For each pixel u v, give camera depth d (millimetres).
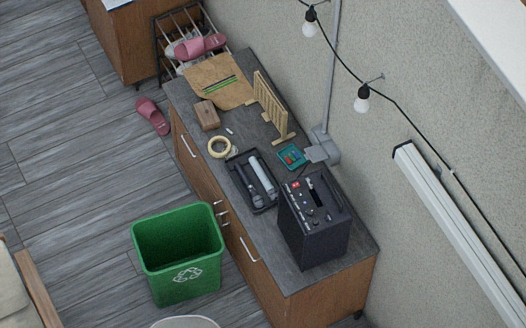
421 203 4106
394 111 3970
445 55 3395
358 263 4812
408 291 4675
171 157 5917
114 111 6057
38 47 6265
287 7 4570
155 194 5802
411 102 3793
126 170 5872
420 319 4685
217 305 5493
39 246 5646
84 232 5688
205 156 4996
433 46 3447
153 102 6032
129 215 5739
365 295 5224
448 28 3300
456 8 3172
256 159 4942
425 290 4472
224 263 5608
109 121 6024
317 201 4468
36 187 5816
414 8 3457
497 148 3335
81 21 6360
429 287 4413
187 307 5487
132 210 5754
